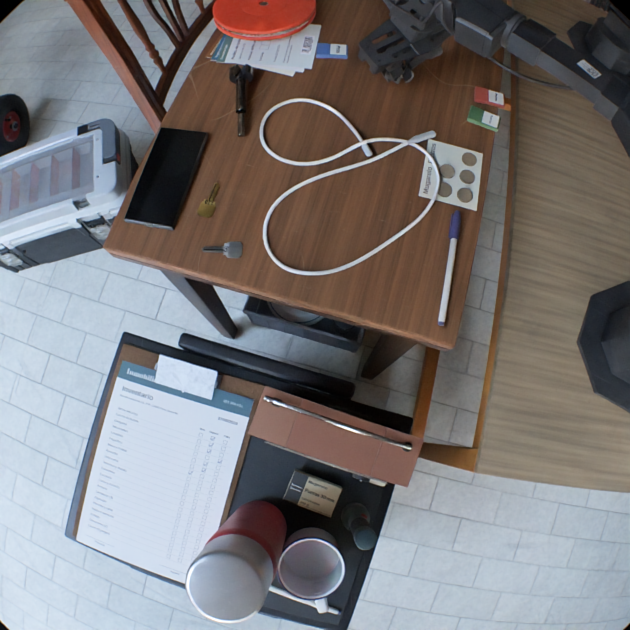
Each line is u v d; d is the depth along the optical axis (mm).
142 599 1150
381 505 641
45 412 1264
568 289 676
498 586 1165
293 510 636
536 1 831
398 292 570
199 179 602
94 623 1122
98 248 1366
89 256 1370
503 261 721
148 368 673
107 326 1323
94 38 640
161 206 583
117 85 1519
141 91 790
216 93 634
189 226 587
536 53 382
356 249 581
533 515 1211
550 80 770
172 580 612
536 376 647
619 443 624
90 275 1357
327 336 1176
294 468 649
